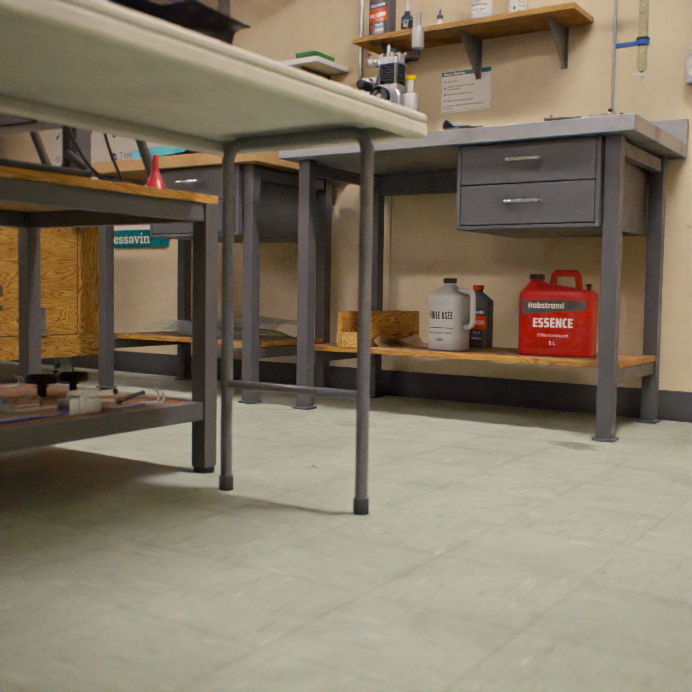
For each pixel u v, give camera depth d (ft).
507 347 10.902
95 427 5.835
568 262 10.441
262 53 12.719
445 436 8.577
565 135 8.352
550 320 9.217
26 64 4.126
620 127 8.067
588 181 8.347
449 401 11.288
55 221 7.508
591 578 4.384
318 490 6.199
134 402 6.610
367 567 4.501
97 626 3.667
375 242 11.447
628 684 3.202
